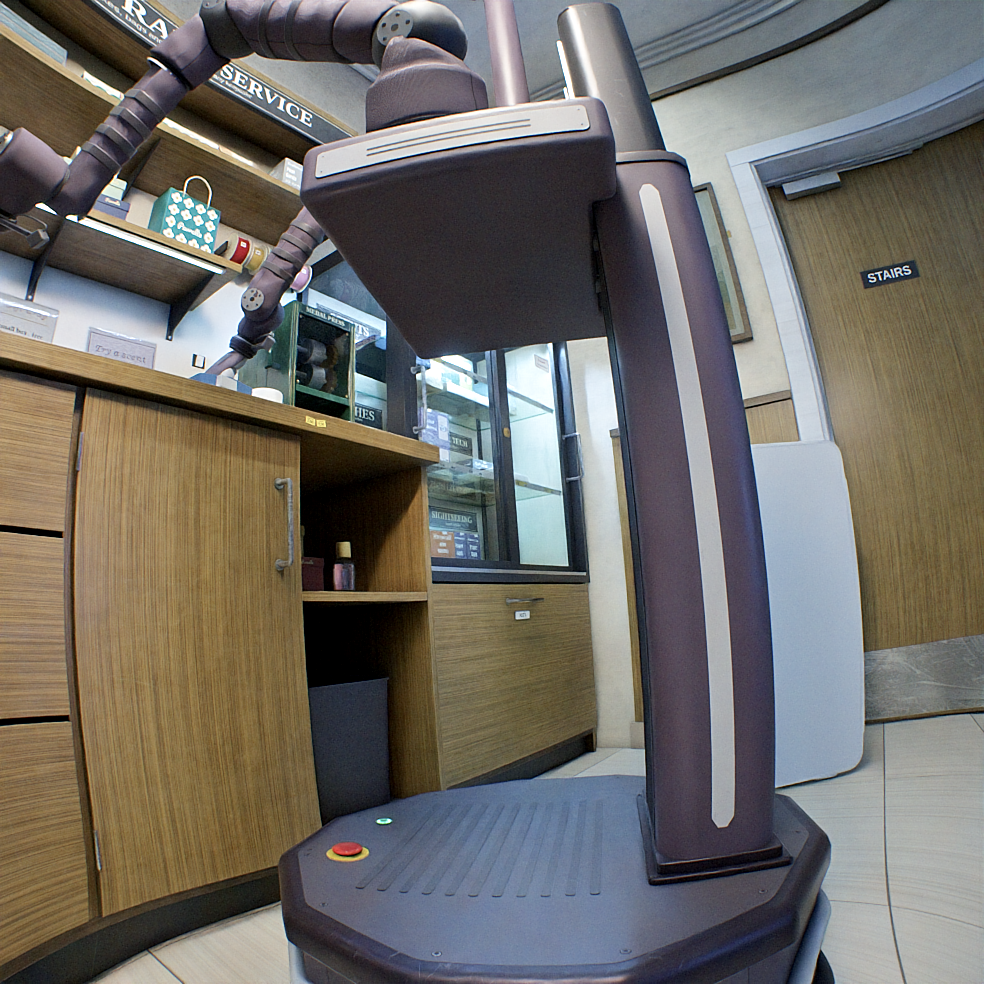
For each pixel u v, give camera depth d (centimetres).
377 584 142.1
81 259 113.5
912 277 174.4
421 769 128.8
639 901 43.2
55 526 68.6
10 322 104.6
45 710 62.3
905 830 87.6
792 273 199.8
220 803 81.0
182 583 84.5
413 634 134.1
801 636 135.4
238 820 82.7
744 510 51.8
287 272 113.4
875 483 180.1
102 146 66.9
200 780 79.3
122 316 129.8
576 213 60.7
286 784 92.1
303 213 112.4
